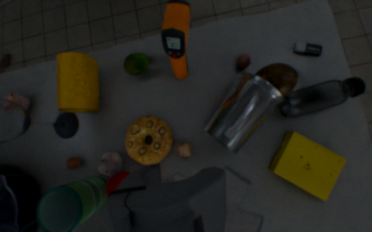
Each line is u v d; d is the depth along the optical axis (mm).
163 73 428
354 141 375
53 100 445
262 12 423
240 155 392
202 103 412
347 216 361
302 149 354
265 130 394
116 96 432
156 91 425
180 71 373
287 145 358
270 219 373
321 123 385
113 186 338
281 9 420
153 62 433
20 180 375
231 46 421
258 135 394
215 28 429
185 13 283
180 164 402
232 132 277
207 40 427
